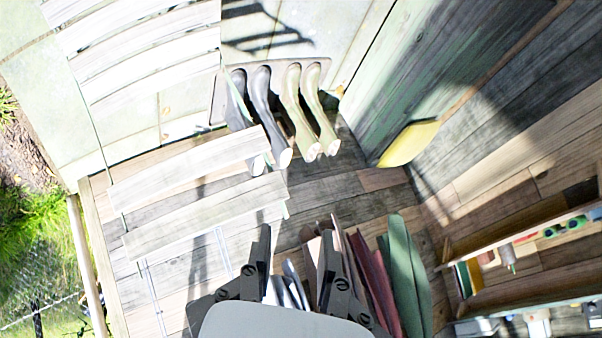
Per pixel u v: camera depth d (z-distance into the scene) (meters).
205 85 0.956
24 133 0.948
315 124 0.996
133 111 1.028
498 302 0.506
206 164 0.501
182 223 0.527
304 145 0.996
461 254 0.693
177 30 0.376
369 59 0.664
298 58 0.792
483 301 0.596
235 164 1.184
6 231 1.485
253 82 0.925
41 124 0.939
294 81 0.883
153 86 0.503
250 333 0.116
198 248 1.189
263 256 0.146
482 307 0.604
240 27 0.680
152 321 1.199
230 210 0.500
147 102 0.997
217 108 1.098
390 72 0.590
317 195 1.083
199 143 1.229
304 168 1.107
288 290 1.003
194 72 0.482
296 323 0.108
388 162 0.859
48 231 1.589
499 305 0.490
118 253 1.254
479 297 0.619
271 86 0.974
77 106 0.920
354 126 0.985
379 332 0.097
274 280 0.976
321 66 0.822
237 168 1.180
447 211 0.722
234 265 1.146
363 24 0.547
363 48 0.664
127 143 1.208
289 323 0.110
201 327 0.138
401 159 0.792
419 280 0.772
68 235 1.822
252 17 0.633
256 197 0.484
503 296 0.475
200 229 0.520
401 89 0.578
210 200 0.508
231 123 1.075
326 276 0.124
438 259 0.873
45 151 1.086
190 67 0.467
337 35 0.638
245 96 1.035
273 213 1.126
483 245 0.539
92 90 0.475
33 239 1.544
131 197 0.546
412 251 0.778
